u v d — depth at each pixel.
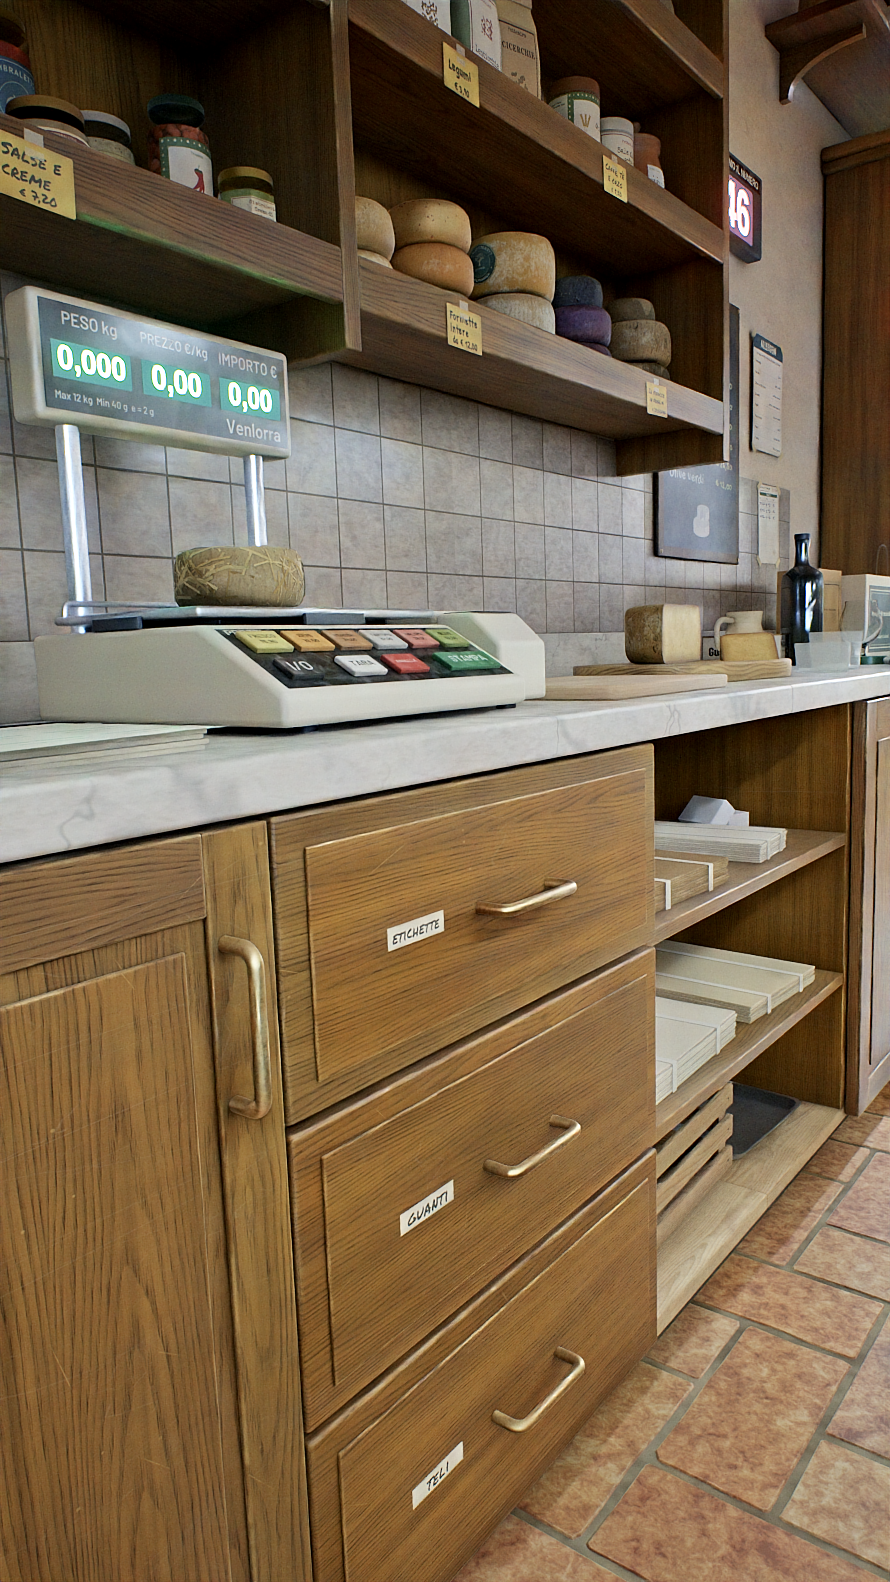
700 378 2.068
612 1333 1.149
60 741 0.648
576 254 1.994
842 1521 1.137
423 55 1.291
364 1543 0.828
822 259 3.127
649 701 1.163
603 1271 1.123
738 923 1.930
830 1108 1.864
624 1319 1.170
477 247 1.600
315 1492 0.783
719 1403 1.322
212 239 1.055
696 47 1.868
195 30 1.237
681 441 2.109
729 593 2.705
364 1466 0.823
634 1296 1.187
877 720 1.802
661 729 1.146
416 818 0.832
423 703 0.943
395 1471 0.855
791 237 2.924
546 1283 1.029
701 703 1.224
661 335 1.924
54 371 0.980
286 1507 0.752
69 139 0.928
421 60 1.289
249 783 0.681
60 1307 0.596
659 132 2.053
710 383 2.057
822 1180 1.859
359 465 1.589
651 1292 1.229
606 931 1.084
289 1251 0.740
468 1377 0.931
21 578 1.169
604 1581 1.074
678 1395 1.338
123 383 1.040
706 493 2.529
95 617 0.963
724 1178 1.634
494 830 0.913
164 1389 0.659
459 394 1.752
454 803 0.870
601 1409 1.318
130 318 1.042
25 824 0.558
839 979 1.805
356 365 1.553
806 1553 1.098
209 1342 0.687
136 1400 0.643
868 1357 1.396
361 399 1.584
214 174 1.311
